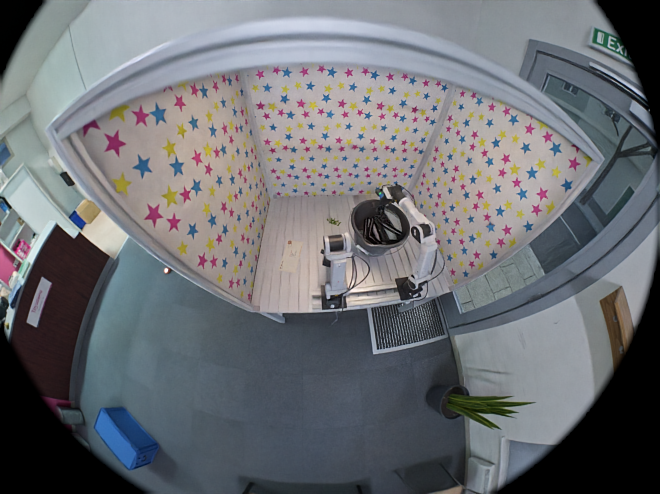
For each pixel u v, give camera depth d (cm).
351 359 117.0
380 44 8.5
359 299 79.4
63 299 61.2
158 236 27.6
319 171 121.9
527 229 43.8
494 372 60.6
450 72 8.9
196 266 42.7
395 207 98.5
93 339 75.1
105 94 7.5
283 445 60.4
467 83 9.3
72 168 10.6
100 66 68.1
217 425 64.5
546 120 10.0
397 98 85.2
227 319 136.6
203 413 69.6
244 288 75.1
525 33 38.5
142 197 26.0
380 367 110.4
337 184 132.1
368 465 44.1
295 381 103.2
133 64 6.5
